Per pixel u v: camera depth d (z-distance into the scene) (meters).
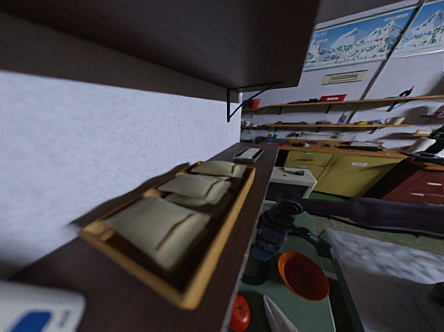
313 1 0.094
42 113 0.120
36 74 0.112
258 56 0.183
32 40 0.106
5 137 0.107
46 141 0.126
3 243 0.120
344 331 0.687
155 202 0.149
